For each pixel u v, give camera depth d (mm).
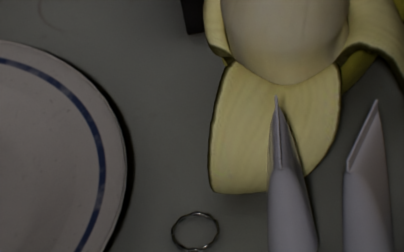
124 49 562
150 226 486
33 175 503
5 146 518
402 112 510
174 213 489
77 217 472
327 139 451
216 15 472
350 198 405
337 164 495
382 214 418
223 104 449
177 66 549
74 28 577
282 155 400
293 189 409
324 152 453
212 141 449
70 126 508
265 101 452
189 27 554
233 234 477
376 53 461
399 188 482
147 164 509
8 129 522
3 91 531
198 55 552
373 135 403
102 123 503
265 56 451
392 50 462
